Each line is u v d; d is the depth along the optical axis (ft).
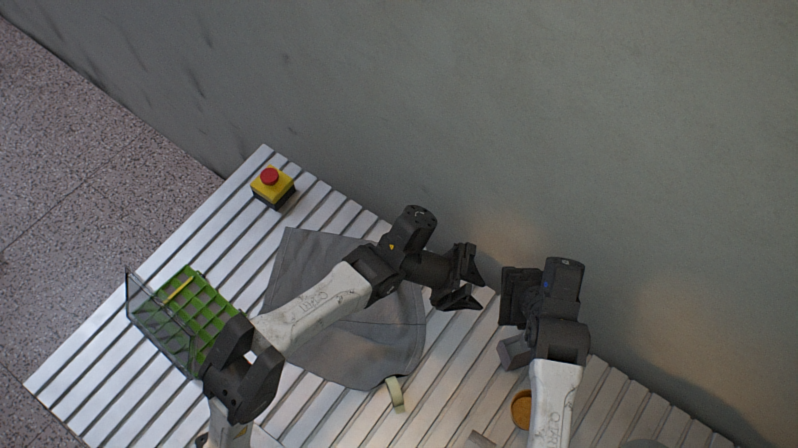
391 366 4.100
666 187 2.906
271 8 4.003
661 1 2.246
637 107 2.673
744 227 2.772
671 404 4.406
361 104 4.155
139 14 5.495
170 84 6.307
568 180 3.336
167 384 4.048
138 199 7.432
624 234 3.361
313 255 4.481
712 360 3.684
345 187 5.339
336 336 4.161
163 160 7.697
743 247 2.864
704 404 4.112
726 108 2.393
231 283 4.385
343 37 3.720
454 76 3.318
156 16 5.285
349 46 3.748
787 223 2.600
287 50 4.266
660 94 2.547
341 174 5.195
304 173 4.819
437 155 4.006
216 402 2.867
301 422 3.937
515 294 3.358
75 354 4.160
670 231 3.107
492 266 4.642
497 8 2.777
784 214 2.577
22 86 8.258
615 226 3.361
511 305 3.405
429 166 4.173
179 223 7.279
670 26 2.295
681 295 3.425
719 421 4.146
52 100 8.145
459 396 4.016
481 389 4.037
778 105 2.243
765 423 3.804
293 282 4.381
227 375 2.745
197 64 5.471
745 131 2.412
